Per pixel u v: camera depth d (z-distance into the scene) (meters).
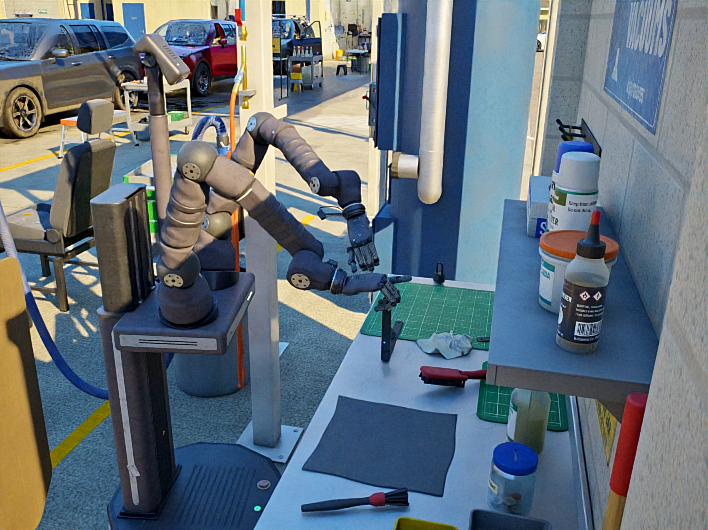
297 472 1.397
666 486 0.417
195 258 1.742
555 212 1.042
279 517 1.271
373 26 5.691
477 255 3.738
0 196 6.747
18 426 1.420
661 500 0.425
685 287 0.422
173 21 15.765
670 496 0.406
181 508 2.193
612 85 1.508
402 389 1.716
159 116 1.790
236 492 2.273
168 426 2.254
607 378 0.773
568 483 1.378
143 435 2.048
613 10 1.632
